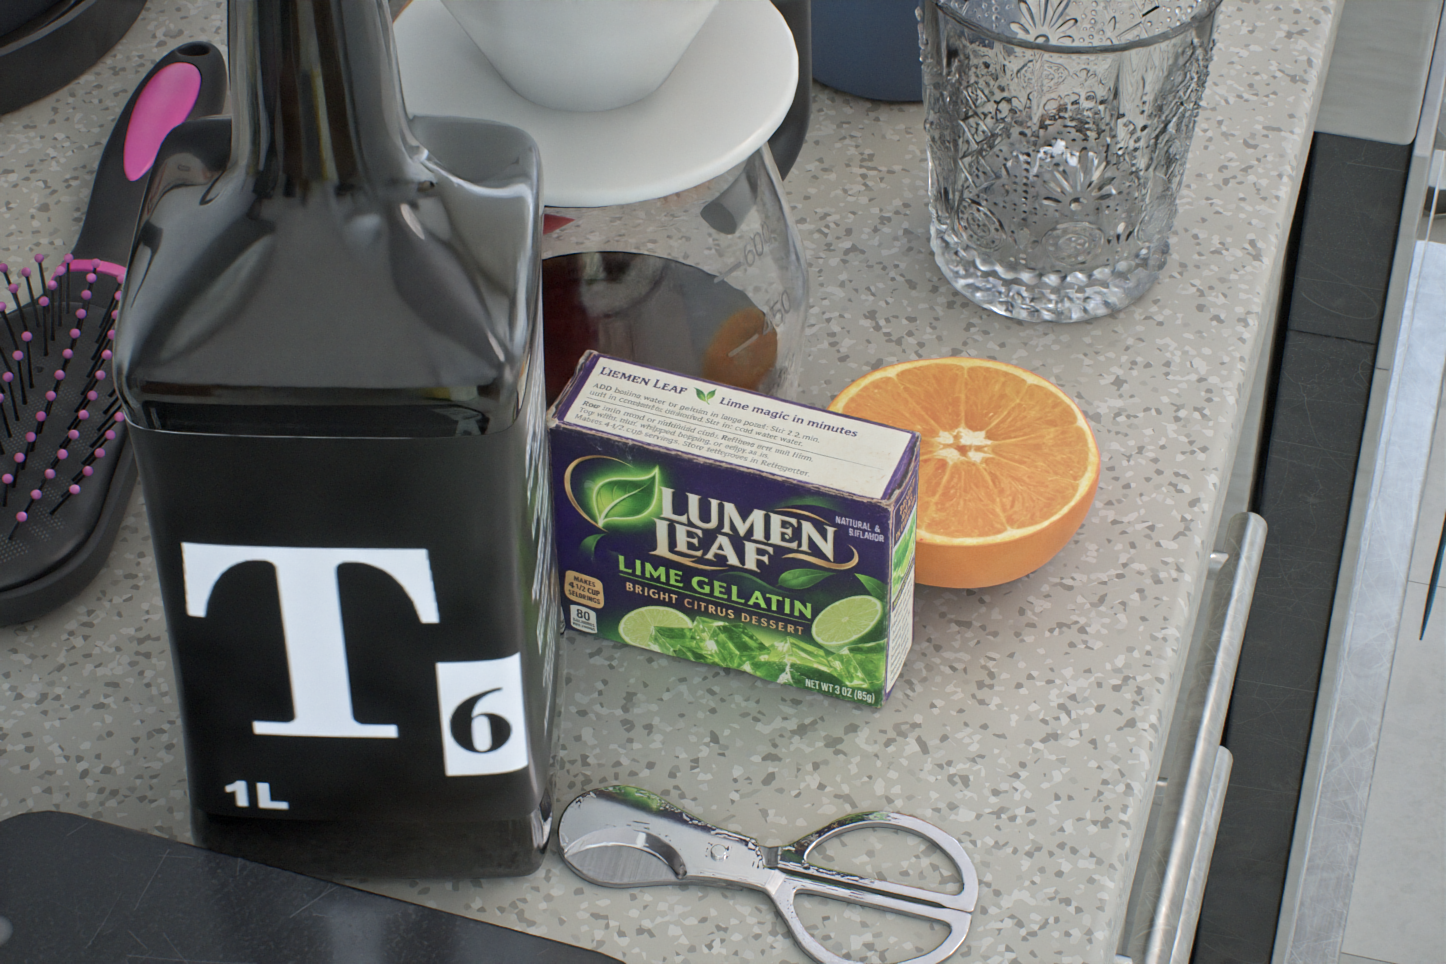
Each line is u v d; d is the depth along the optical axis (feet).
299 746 2.493
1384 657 5.957
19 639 2.793
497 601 2.387
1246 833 4.721
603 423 2.627
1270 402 4.268
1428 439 6.354
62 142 3.264
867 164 3.226
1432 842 6.483
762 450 2.600
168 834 2.641
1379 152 3.861
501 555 2.356
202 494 2.313
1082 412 2.974
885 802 2.656
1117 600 2.810
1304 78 3.314
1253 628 4.441
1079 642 2.777
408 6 2.771
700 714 2.725
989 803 2.654
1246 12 3.392
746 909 2.581
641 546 2.685
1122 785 2.666
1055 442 2.799
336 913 2.491
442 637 2.409
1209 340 3.040
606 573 2.725
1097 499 2.896
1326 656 4.385
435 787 2.520
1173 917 3.039
